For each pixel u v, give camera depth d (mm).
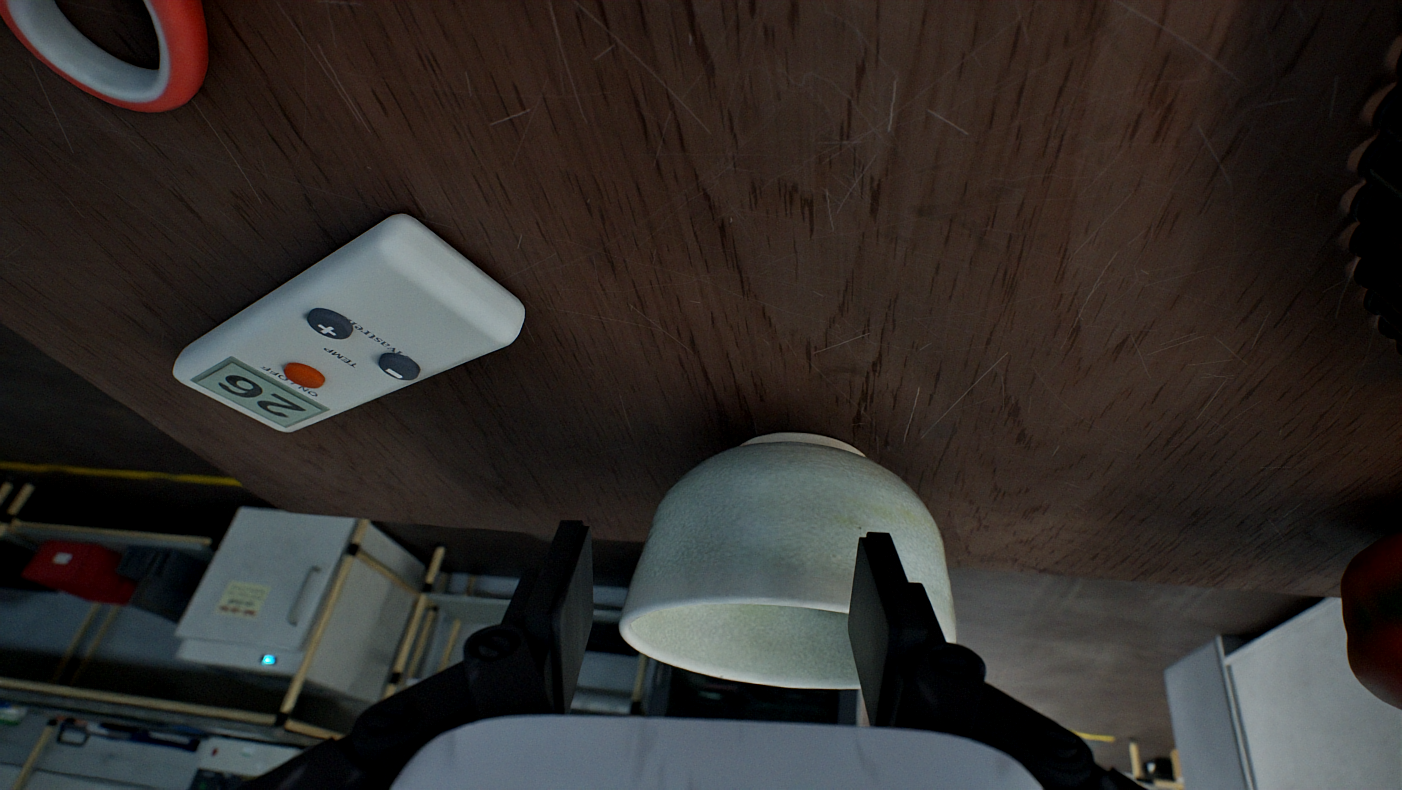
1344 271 181
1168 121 154
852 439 282
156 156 204
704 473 259
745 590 220
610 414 292
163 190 216
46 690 2340
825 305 219
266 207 216
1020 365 230
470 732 115
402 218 205
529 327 249
